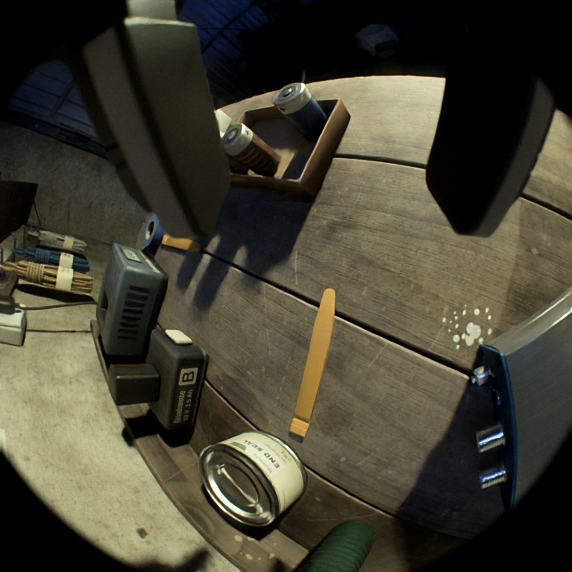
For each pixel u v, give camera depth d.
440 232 0.137
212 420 0.227
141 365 0.218
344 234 0.180
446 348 0.122
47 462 0.096
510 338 0.075
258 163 0.216
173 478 0.177
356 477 0.131
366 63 1.076
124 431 0.224
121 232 1.392
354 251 0.173
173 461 0.203
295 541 0.133
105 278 0.325
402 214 0.155
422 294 0.139
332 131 0.183
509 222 0.105
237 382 0.216
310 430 0.163
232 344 0.228
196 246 0.290
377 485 0.119
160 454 0.204
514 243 0.101
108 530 0.072
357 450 0.138
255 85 1.305
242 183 0.258
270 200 0.234
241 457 0.138
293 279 0.200
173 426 0.212
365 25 0.875
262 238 0.230
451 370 0.117
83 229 1.157
